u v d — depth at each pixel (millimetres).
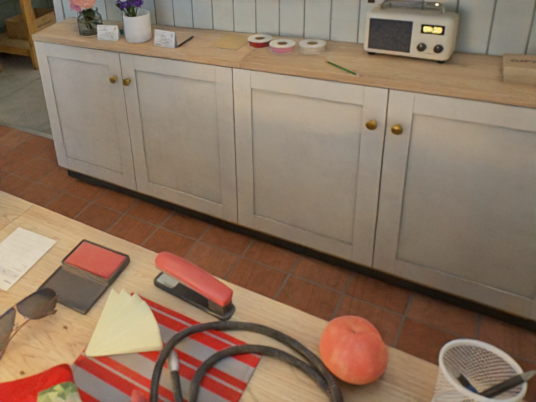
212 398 722
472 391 620
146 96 2321
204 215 2470
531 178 1526
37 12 5116
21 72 4622
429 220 1763
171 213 2578
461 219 1696
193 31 2317
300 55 1914
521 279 1657
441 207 1720
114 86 2406
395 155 1736
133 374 771
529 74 1485
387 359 691
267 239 2293
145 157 2479
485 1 1663
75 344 837
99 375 777
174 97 2225
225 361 770
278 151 2017
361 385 713
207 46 2126
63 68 2583
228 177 2211
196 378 739
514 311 1704
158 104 2297
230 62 1971
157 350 802
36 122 3686
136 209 2642
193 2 2317
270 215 2166
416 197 1758
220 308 835
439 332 1798
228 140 2132
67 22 2717
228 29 2265
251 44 2047
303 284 2068
